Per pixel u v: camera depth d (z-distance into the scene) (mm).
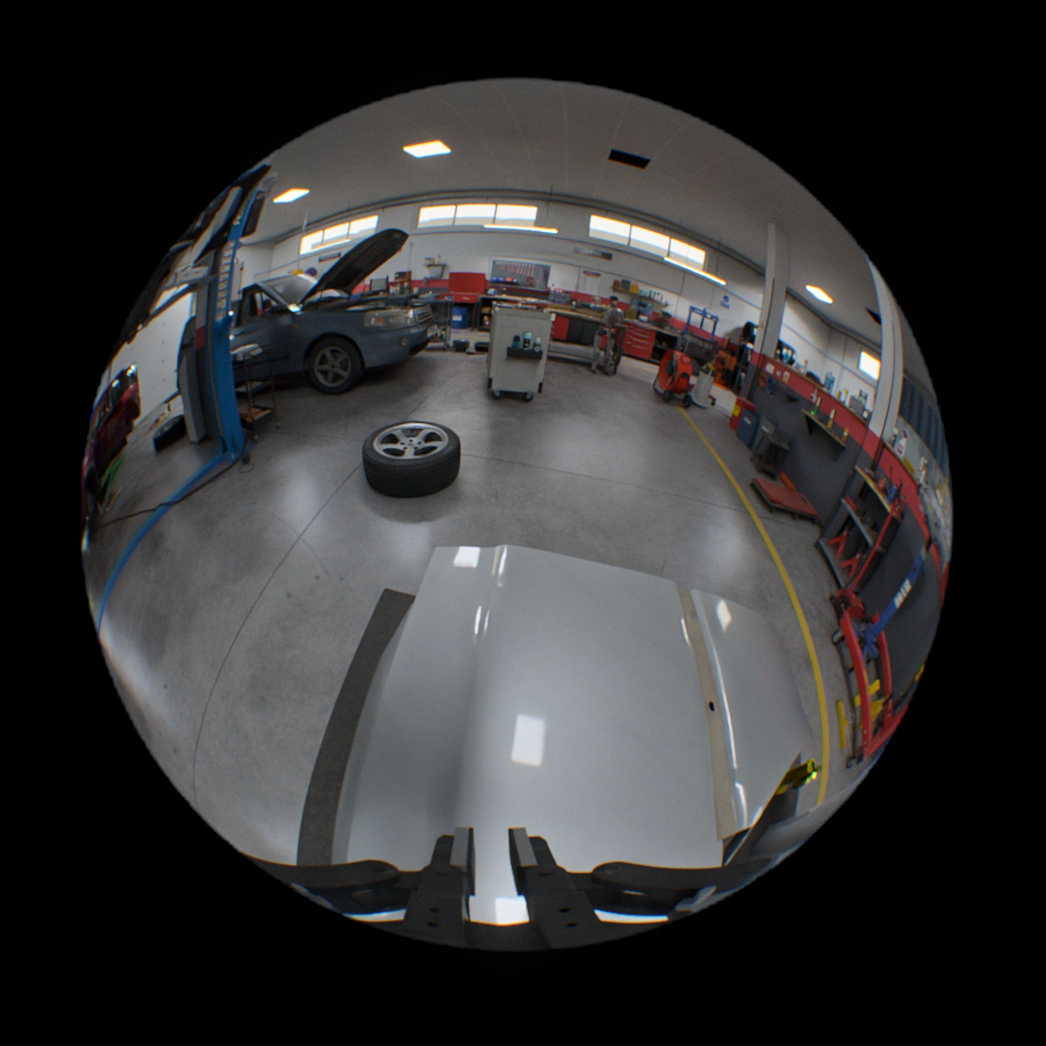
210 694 705
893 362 727
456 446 1953
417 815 148
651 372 5813
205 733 538
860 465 1635
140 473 1618
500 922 53
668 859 104
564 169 3031
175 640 780
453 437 2030
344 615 1230
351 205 4405
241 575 1233
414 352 3272
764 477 2915
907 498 916
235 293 1315
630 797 166
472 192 4775
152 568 985
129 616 613
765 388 3495
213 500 1590
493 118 1207
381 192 3983
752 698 262
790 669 352
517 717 221
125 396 1271
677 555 1775
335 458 2124
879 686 748
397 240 2851
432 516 1785
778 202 1017
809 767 158
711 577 1660
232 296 1303
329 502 1760
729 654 313
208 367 1532
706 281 5384
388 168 2618
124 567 806
